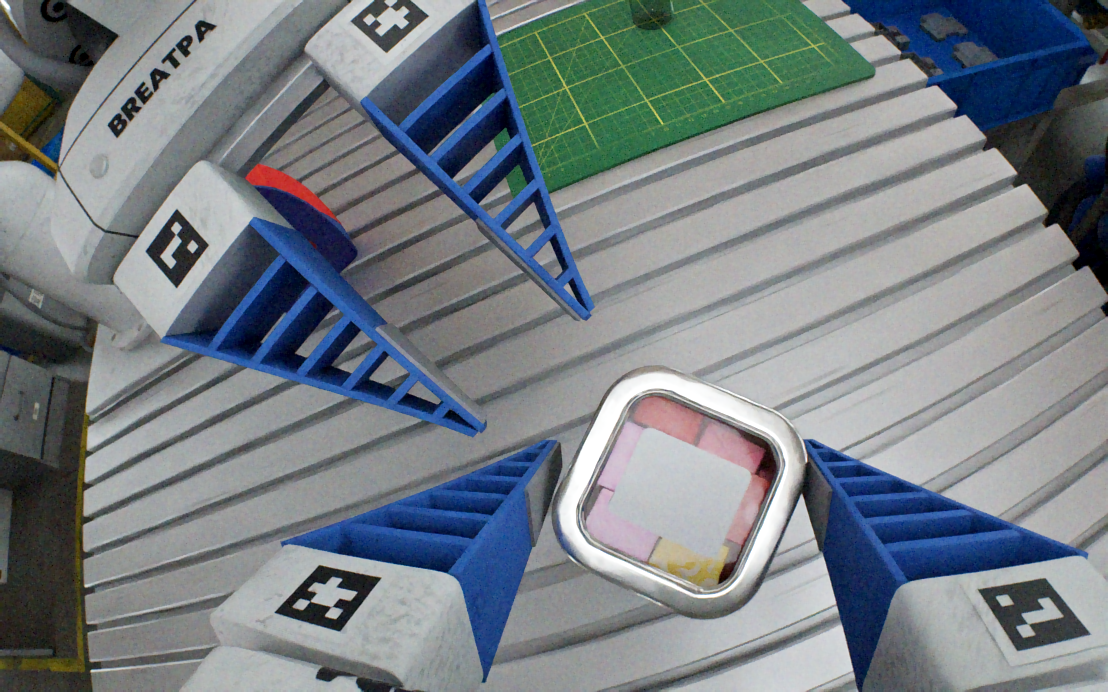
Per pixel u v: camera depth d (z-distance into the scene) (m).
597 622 0.238
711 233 0.309
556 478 0.144
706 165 0.330
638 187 0.347
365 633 0.064
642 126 0.352
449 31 0.108
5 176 0.245
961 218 0.273
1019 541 0.070
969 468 0.230
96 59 0.089
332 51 0.100
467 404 0.121
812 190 0.305
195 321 0.109
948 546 0.073
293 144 0.463
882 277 0.272
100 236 0.089
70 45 0.092
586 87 0.383
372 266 0.364
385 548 0.093
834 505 0.101
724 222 0.310
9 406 1.231
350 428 0.314
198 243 0.098
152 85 0.085
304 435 0.320
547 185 0.349
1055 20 0.487
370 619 0.067
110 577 0.315
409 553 0.092
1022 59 0.468
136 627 0.291
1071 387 0.217
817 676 0.202
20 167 0.261
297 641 0.061
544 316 0.316
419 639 0.065
